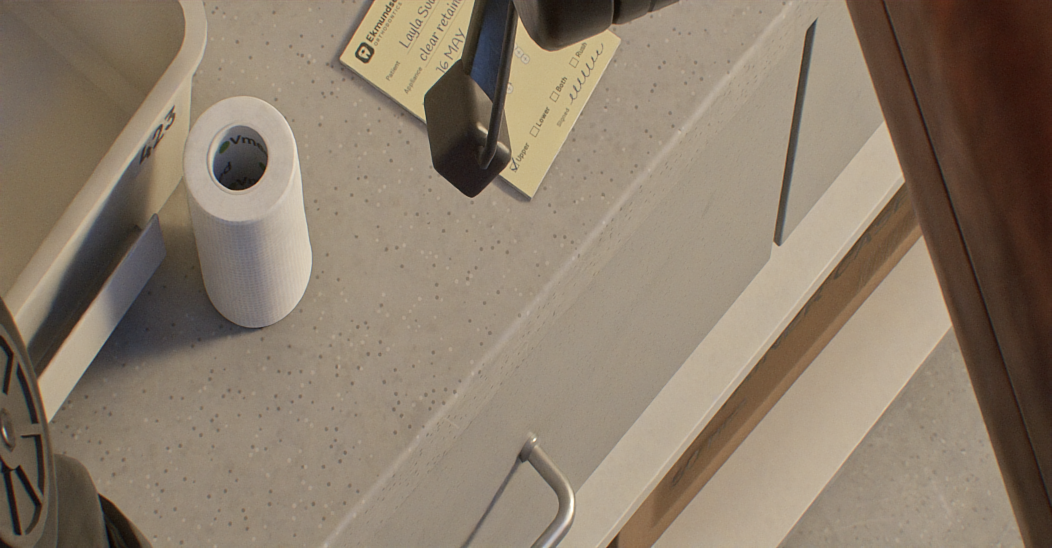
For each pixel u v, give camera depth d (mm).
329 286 1074
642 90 1107
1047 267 334
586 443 1279
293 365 1062
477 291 1074
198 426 1052
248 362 1062
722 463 1892
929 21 349
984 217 348
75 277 1028
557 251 1081
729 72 1111
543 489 1264
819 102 1274
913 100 365
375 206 1087
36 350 1030
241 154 1031
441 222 1085
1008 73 335
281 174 1007
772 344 1796
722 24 1119
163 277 1075
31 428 572
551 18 663
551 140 1096
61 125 1095
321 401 1057
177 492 1042
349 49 1111
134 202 1046
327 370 1061
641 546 1851
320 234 1082
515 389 1147
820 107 1280
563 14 661
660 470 1589
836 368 1925
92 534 610
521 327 1073
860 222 1648
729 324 1623
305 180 1091
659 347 1287
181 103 1035
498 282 1076
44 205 1081
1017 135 335
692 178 1181
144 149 1024
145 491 1042
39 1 1106
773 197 1301
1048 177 332
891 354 1930
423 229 1084
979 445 2031
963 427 2036
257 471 1046
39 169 1087
